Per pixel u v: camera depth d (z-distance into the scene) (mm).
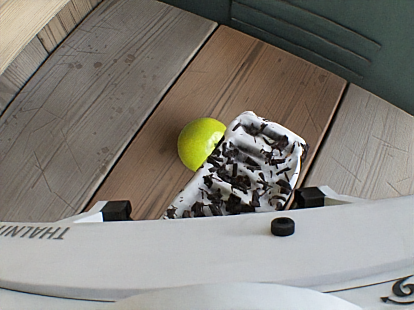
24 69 329
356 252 67
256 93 318
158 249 76
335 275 61
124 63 337
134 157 295
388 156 289
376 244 68
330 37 352
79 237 84
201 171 140
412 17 262
